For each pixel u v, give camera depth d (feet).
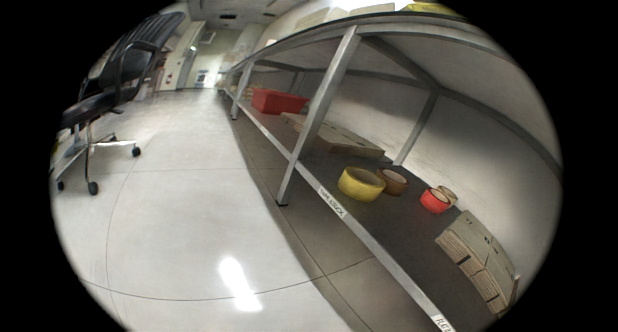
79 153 0.789
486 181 1.566
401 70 1.773
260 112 3.230
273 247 1.491
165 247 1.065
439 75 1.233
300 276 1.274
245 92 4.902
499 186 1.362
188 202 1.627
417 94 2.320
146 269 0.777
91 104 0.432
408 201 1.503
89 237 0.539
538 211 0.588
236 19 8.060
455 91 1.436
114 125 2.614
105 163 1.456
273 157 3.134
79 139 1.130
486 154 1.528
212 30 10.248
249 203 1.927
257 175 2.478
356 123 3.657
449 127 1.996
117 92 0.780
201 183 1.965
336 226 1.972
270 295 1.035
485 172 1.575
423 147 2.464
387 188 1.472
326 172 1.556
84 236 0.478
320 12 1.040
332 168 1.668
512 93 0.377
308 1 4.221
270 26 9.799
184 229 1.321
